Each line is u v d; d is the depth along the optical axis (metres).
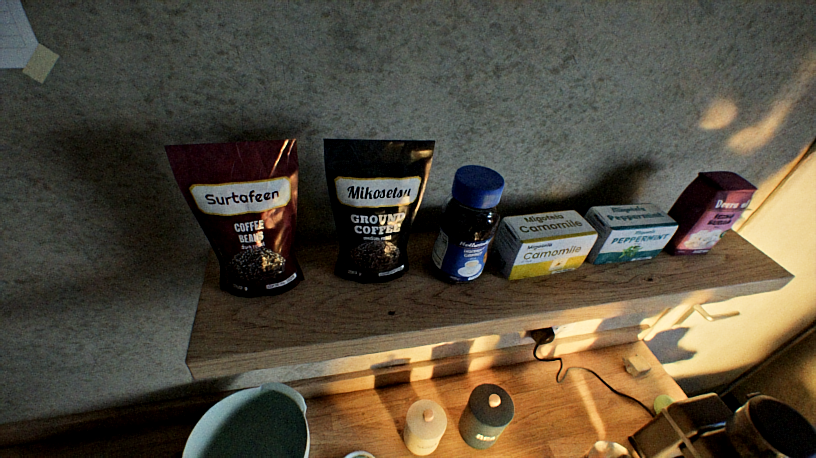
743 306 1.218
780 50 0.560
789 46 0.559
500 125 0.535
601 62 0.505
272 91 0.432
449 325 0.493
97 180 0.451
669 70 0.539
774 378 1.759
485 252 0.530
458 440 0.857
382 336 0.470
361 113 0.475
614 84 0.533
